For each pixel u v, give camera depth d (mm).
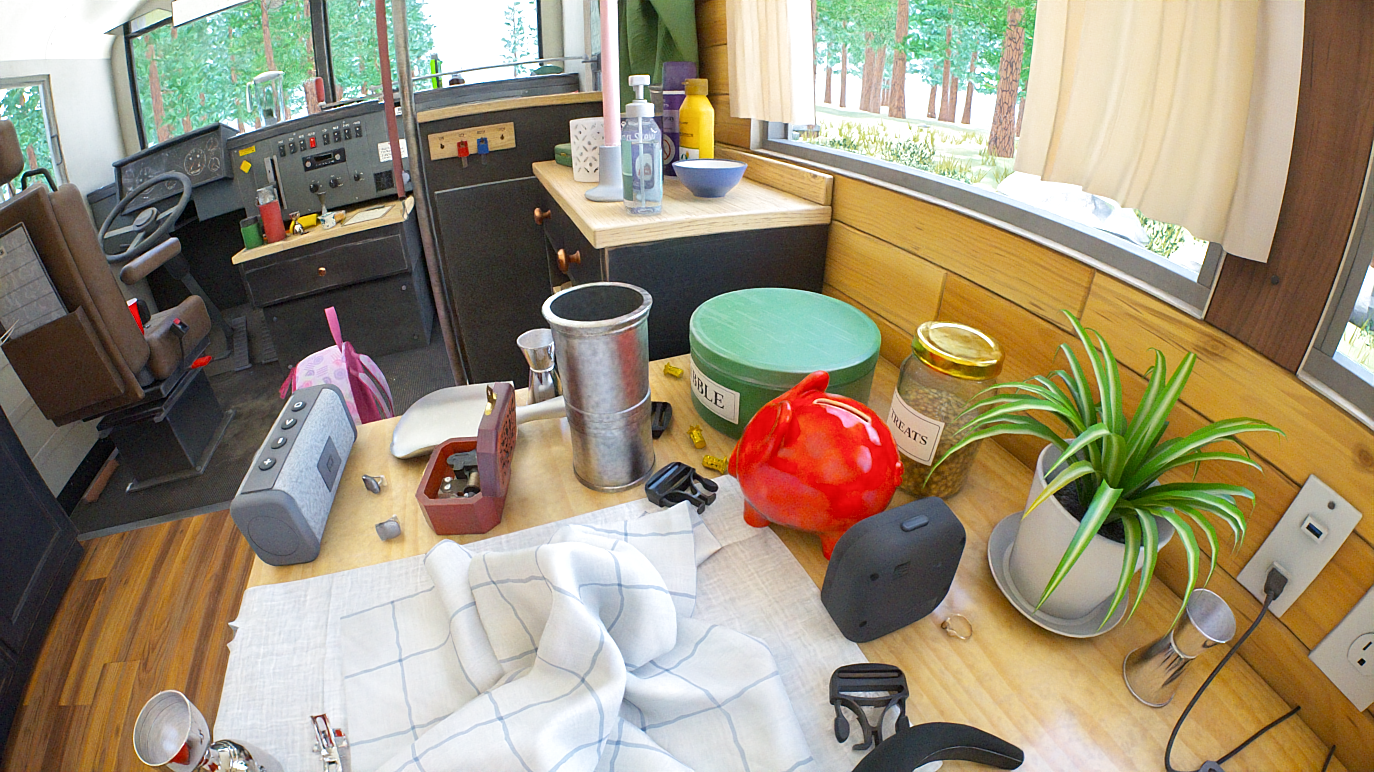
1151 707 218
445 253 1115
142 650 668
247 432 1405
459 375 1289
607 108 599
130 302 998
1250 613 224
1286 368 197
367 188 1742
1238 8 142
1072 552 193
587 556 262
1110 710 225
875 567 256
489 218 1103
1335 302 165
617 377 360
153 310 1626
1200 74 188
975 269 452
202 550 956
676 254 588
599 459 397
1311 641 171
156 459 1117
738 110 730
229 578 904
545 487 416
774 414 332
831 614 294
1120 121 251
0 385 656
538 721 211
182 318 1138
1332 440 168
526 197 1115
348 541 349
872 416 329
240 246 1770
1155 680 218
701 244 594
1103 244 334
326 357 937
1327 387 176
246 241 1408
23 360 614
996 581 308
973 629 294
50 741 373
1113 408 278
